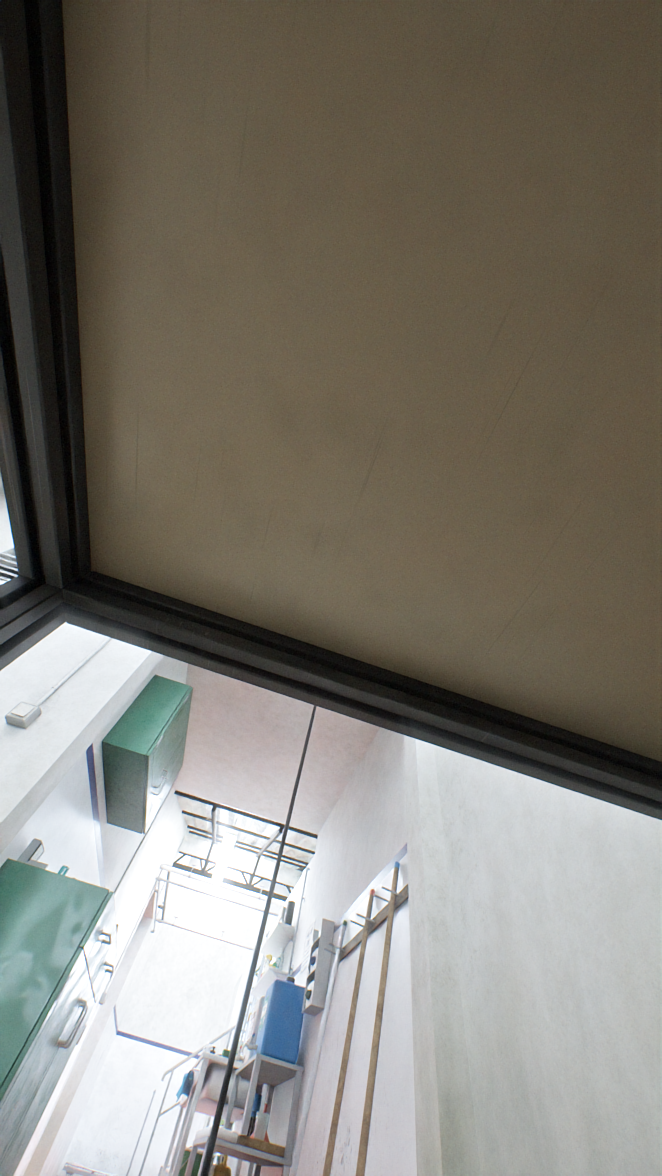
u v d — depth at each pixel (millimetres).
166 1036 6113
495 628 374
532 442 286
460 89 204
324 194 233
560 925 920
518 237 230
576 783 406
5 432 298
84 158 242
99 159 241
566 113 203
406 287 250
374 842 2342
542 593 347
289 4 199
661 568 320
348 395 288
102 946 1586
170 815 4413
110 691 1694
